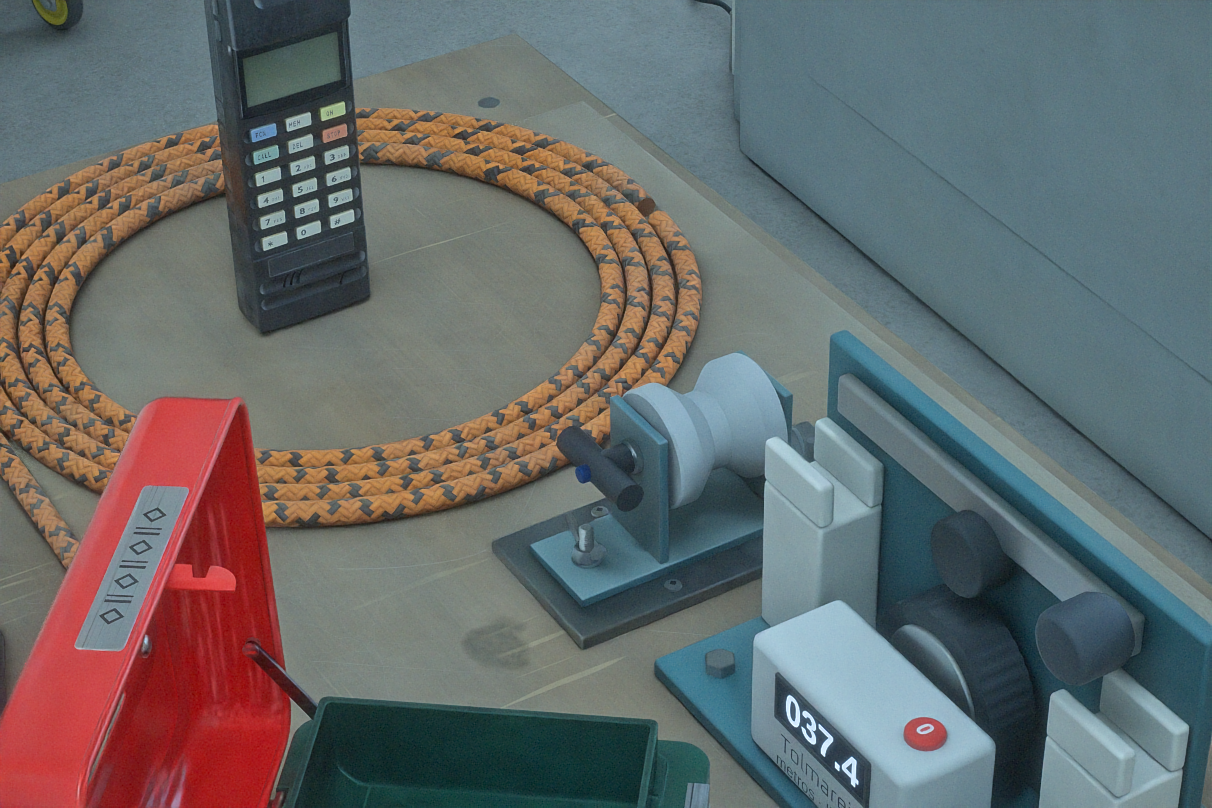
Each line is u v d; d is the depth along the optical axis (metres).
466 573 1.045
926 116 2.662
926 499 0.931
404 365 1.161
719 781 0.948
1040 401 2.646
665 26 3.301
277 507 1.065
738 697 0.972
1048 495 0.875
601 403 1.120
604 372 1.138
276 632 0.873
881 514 0.959
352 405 1.138
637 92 3.167
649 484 1.017
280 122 1.131
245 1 1.087
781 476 0.957
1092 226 2.466
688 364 1.159
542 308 1.196
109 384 1.153
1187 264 2.356
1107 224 2.444
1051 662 0.837
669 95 3.160
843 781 0.897
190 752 0.883
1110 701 0.858
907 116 2.694
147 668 0.834
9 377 1.141
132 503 0.772
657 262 1.207
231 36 1.092
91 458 1.097
